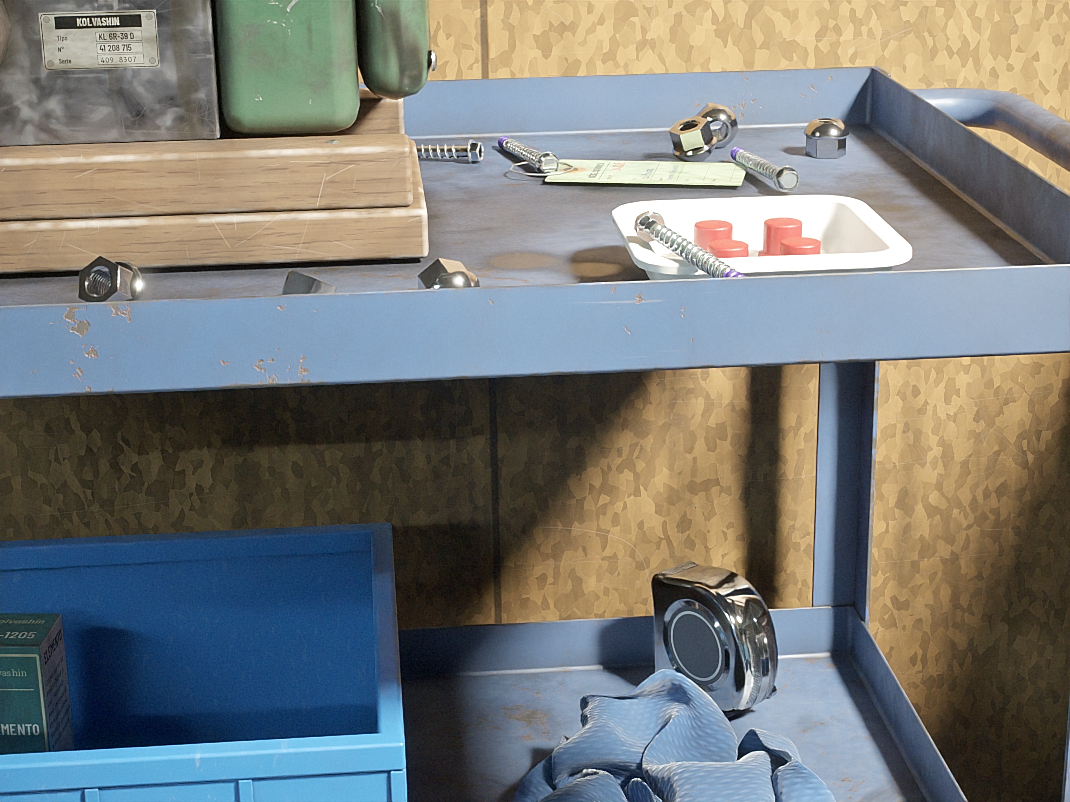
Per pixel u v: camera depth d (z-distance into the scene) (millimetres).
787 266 791
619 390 1277
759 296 737
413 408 1268
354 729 1162
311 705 1155
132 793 882
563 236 934
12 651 1036
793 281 736
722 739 1113
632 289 732
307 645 1143
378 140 887
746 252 822
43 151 876
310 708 1155
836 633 1278
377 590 1040
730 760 1113
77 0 872
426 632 1253
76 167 865
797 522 1317
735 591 1178
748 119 1168
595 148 1123
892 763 1149
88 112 888
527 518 1299
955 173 1011
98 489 1266
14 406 1244
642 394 1279
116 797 882
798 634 1276
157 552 1110
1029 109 1087
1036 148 1063
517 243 922
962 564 1337
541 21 1198
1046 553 1340
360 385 1260
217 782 884
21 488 1261
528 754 1166
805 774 1048
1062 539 1338
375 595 1035
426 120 1151
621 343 738
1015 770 1391
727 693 1180
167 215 878
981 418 1305
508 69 1206
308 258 883
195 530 1281
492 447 1281
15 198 867
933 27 1221
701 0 1203
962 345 750
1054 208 868
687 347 741
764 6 1207
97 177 867
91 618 1126
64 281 872
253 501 1278
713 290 735
